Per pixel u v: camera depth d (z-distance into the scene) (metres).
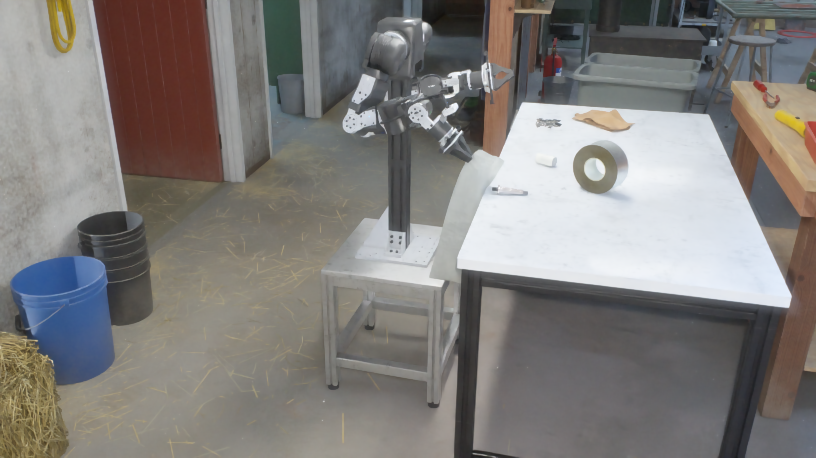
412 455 2.292
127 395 2.557
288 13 5.769
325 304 2.448
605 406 2.519
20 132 2.607
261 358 2.763
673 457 2.295
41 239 2.766
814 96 2.946
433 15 9.855
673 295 1.629
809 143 2.291
